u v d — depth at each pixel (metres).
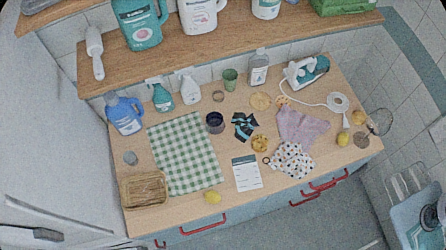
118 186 1.133
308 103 1.290
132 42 0.782
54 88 0.786
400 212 1.092
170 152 1.189
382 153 1.701
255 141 1.194
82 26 0.814
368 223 1.901
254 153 1.188
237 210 1.225
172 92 1.323
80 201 0.755
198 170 1.154
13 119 0.513
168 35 0.850
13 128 0.505
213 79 1.339
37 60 0.695
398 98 1.409
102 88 0.771
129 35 0.755
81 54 0.831
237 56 1.242
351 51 1.506
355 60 1.617
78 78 0.789
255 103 1.280
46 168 0.615
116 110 1.048
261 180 1.137
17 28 0.434
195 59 0.806
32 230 0.568
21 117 0.551
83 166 0.863
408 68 1.257
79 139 0.896
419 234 1.037
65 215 0.635
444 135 1.058
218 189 1.124
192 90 1.200
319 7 0.857
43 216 0.530
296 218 1.943
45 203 0.558
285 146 1.172
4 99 0.486
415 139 1.349
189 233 1.115
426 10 0.977
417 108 1.274
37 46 0.707
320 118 1.255
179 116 1.261
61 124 0.779
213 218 1.211
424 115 1.233
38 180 0.559
